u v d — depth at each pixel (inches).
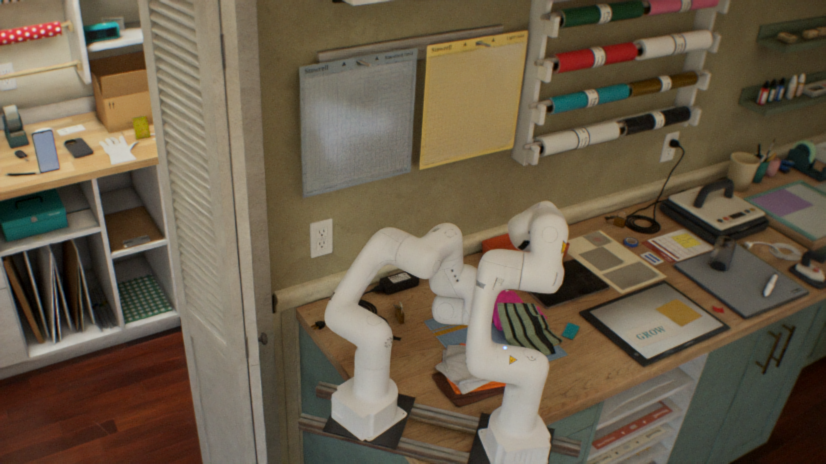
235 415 83.64
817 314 99.69
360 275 69.68
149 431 121.27
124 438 119.92
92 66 126.42
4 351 124.29
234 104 62.23
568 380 79.99
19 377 130.37
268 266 84.76
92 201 122.56
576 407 77.73
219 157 64.13
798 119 121.83
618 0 89.07
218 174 65.15
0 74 122.46
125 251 126.39
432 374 80.33
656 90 95.06
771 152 121.39
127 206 137.95
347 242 89.24
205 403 91.31
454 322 76.00
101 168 115.81
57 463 115.38
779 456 118.74
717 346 86.49
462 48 79.95
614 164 104.86
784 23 105.85
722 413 101.70
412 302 90.24
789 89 111.23
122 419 123.18
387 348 67.50
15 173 113.59
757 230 104.00
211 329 80.10
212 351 81.95
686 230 104.61
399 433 71.73
